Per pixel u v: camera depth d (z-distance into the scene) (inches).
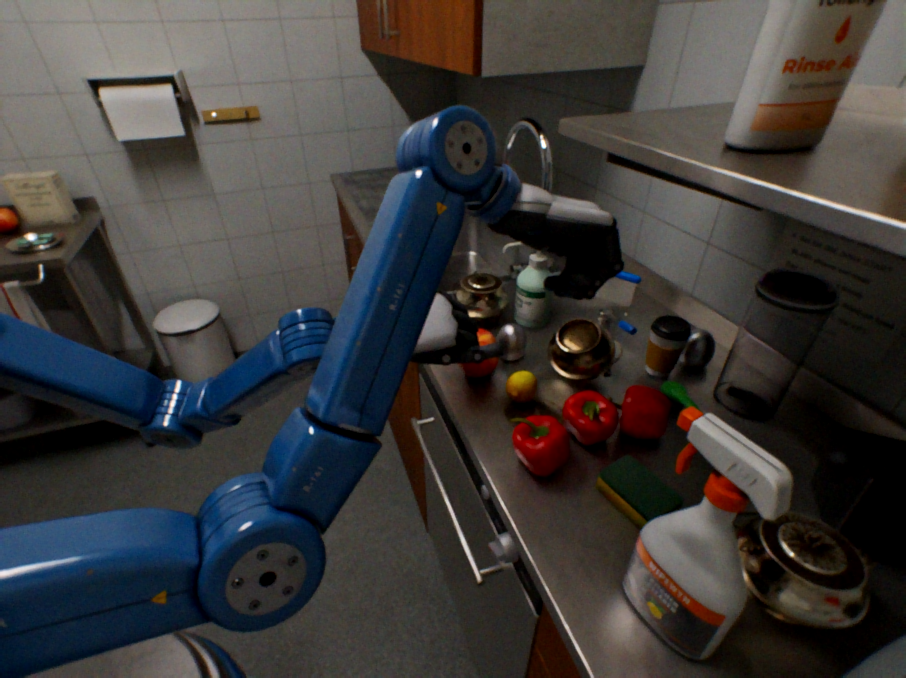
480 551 35.17
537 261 37.35
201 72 68.45
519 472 27.71
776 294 26.50
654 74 39.05
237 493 17.93
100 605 14.40
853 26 17.42
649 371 34.48
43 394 30.43
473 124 17.47
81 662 42.59
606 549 23.60
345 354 17.26
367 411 17.86
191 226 79.40
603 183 48.10
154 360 88.10
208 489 71.16
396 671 50.73
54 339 30.16
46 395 30.55
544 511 25.51
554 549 23.69
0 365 27.80
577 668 20.32
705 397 32.49
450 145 17.13
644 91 40.43
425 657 51.74
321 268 90.67
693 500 25.78
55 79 64.28
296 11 67.94
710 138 22.48
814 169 17.77
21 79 63.35
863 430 28.74
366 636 53.67
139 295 82.97
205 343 79.45
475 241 69.23
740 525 24.48
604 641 20.20
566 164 53.66
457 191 18.07
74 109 66.52
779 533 20.28
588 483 26.91
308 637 53.78
